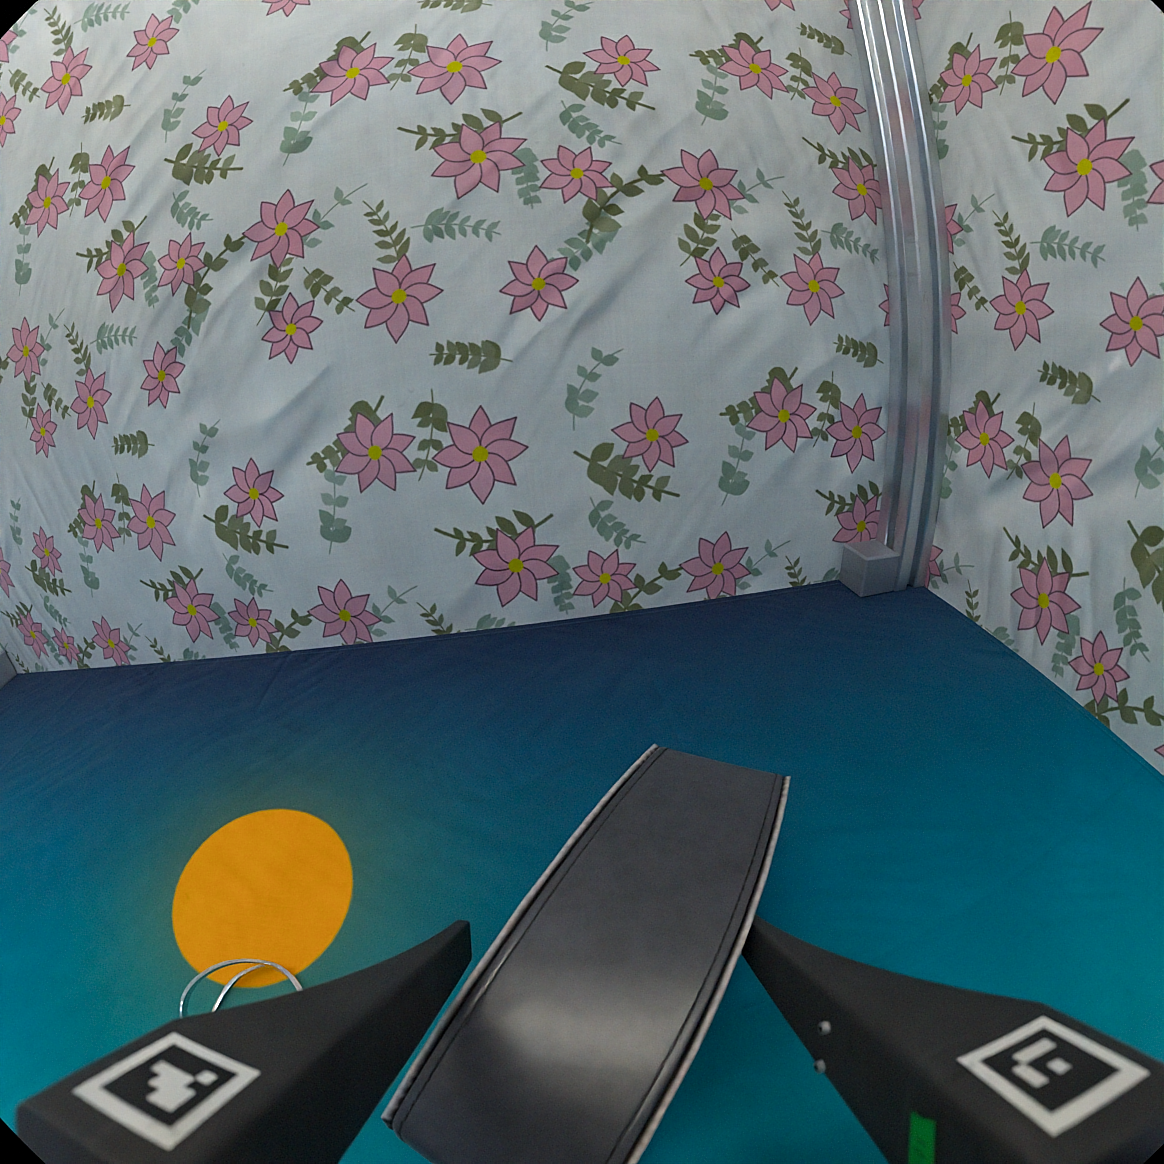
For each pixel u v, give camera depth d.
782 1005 0.070
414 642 0.359
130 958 0.104
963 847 0.154
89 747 0.220
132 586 0.301
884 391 0.339
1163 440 0.133
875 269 0.294
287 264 0.237
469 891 0.172
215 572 0.314
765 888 0.163
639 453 0.335
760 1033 0.107
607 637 0.352
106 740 0.231
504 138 0.226
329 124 0.196
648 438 0.331
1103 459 0.178
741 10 0.185
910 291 0.277
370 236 0.242
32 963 0.080
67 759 0.204
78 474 0.250
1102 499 0.184
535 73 0.205
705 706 0.275
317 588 0.336
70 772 0.194
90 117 0.130
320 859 0.179
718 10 0.186
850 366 0.327
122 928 0.115
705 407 0.327
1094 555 0.195
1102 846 0.121
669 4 0.182
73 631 0.301
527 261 0.269
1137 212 0.103
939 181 0.227
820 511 0.375
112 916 0.118
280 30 0.147
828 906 0.149
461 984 0.132
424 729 0.269
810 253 0.285
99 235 0.178
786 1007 0.068
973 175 0.197
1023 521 0.256
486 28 0.180
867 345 0.321
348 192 0.224
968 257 0.238
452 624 0.366
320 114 0.190
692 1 0.181
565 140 0.233
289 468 0.296
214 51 0.140
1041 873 0.126
